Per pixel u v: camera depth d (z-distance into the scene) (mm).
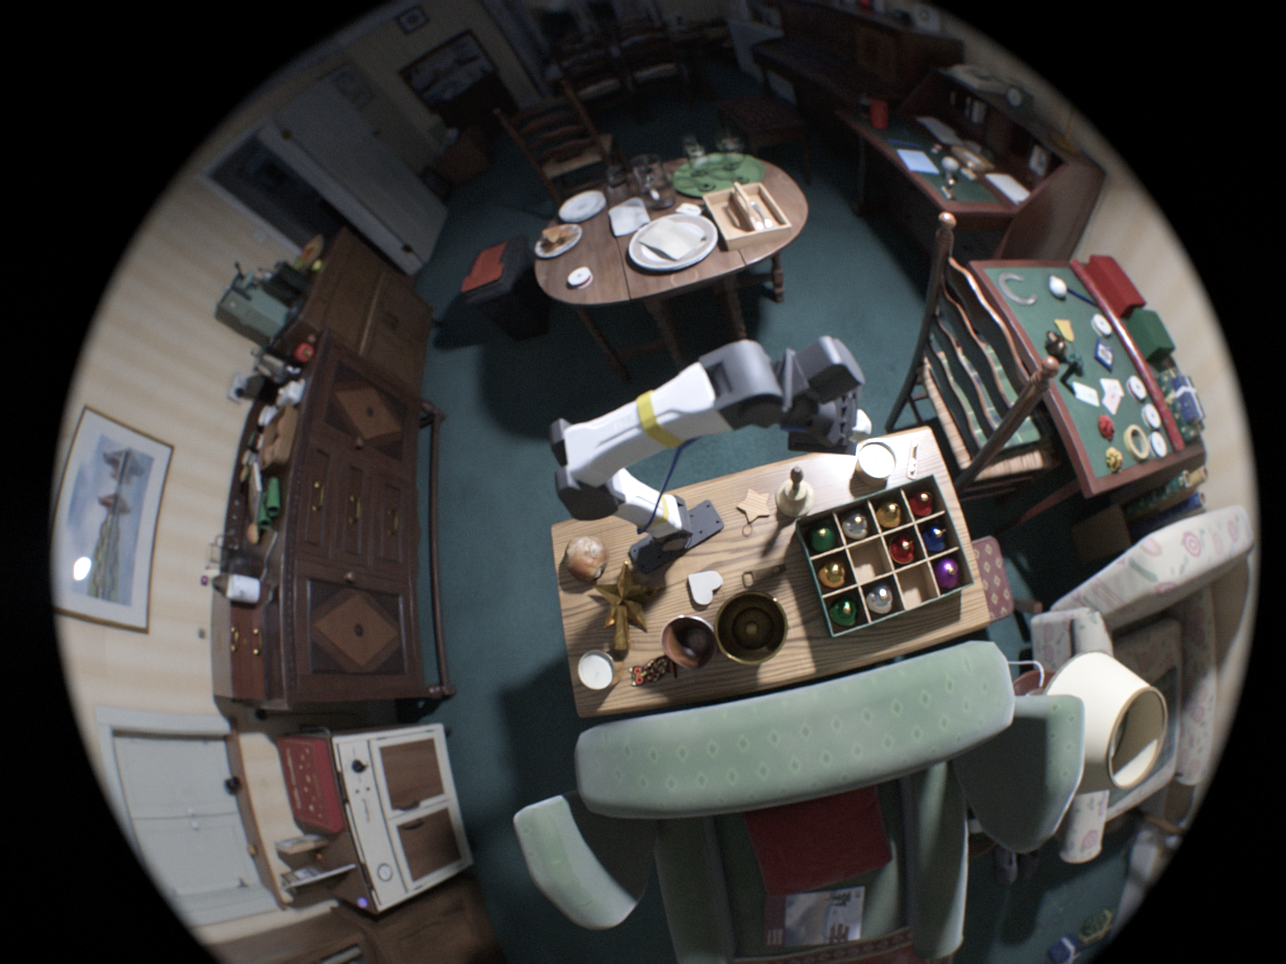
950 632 722
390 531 1679
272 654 1022
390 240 2433
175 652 845
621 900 609
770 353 1739
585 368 1995
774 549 863
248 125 777
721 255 1064
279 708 970
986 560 1075
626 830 759
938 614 737
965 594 727
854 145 1665
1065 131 465
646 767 536
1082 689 477
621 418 464
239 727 1041
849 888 859
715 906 864
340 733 1263
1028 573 1249
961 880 658
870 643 769
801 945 851
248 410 1342
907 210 1445
